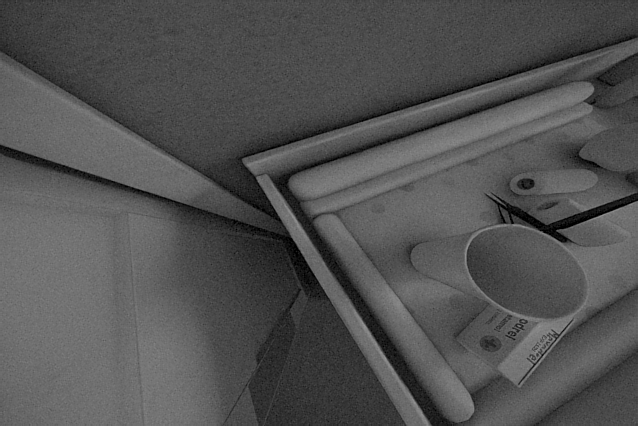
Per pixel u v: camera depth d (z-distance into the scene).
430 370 0.169
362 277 0.202
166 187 0.214
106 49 0.102
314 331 0.918
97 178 0.183
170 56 0.116
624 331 0.187
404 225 0.249
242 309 0.328
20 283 0.116
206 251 0.294
